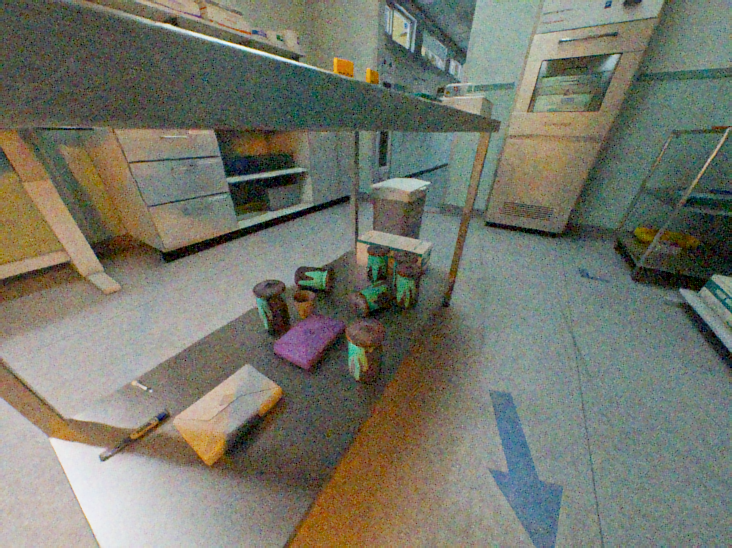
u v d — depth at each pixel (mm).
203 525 466
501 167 2258
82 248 1477
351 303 992
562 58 1773
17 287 1499
